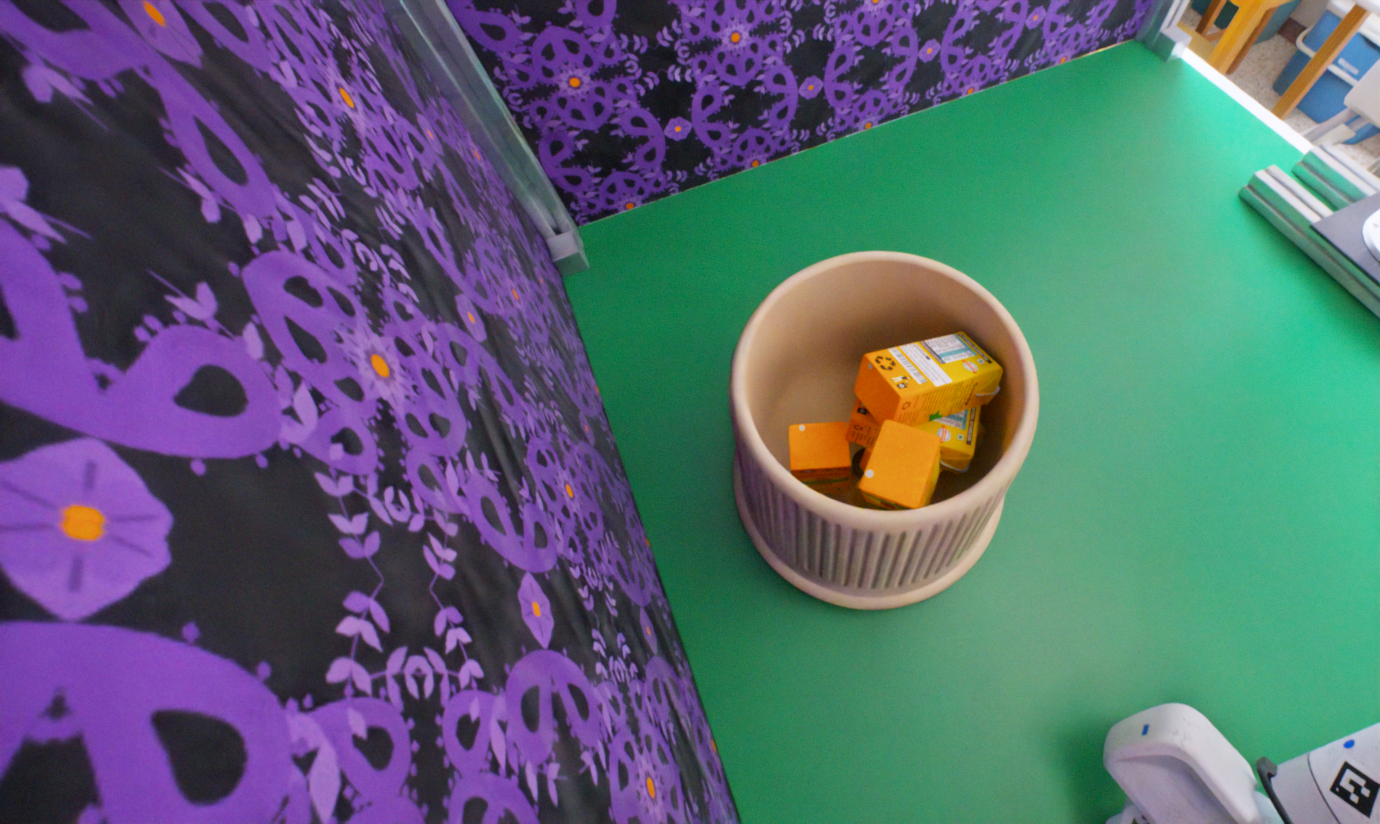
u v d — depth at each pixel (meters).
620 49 0.618
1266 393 0.668
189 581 0.125
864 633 0.538
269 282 0.191
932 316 0.508
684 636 0.534
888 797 0.477
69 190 0.136
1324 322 0.718
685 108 0.711
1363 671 0.528
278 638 0.139
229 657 0.126
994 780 0.484
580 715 0.275
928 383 0.415
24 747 0.090
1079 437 0.638
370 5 0.432
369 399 0.218
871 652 0.530
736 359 0.402
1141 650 0.534
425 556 0.210
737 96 0.731
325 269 0.226
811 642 0.533
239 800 0.116
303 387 0.185
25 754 0.089
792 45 0.710
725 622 0.541
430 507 0.227
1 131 0.127
